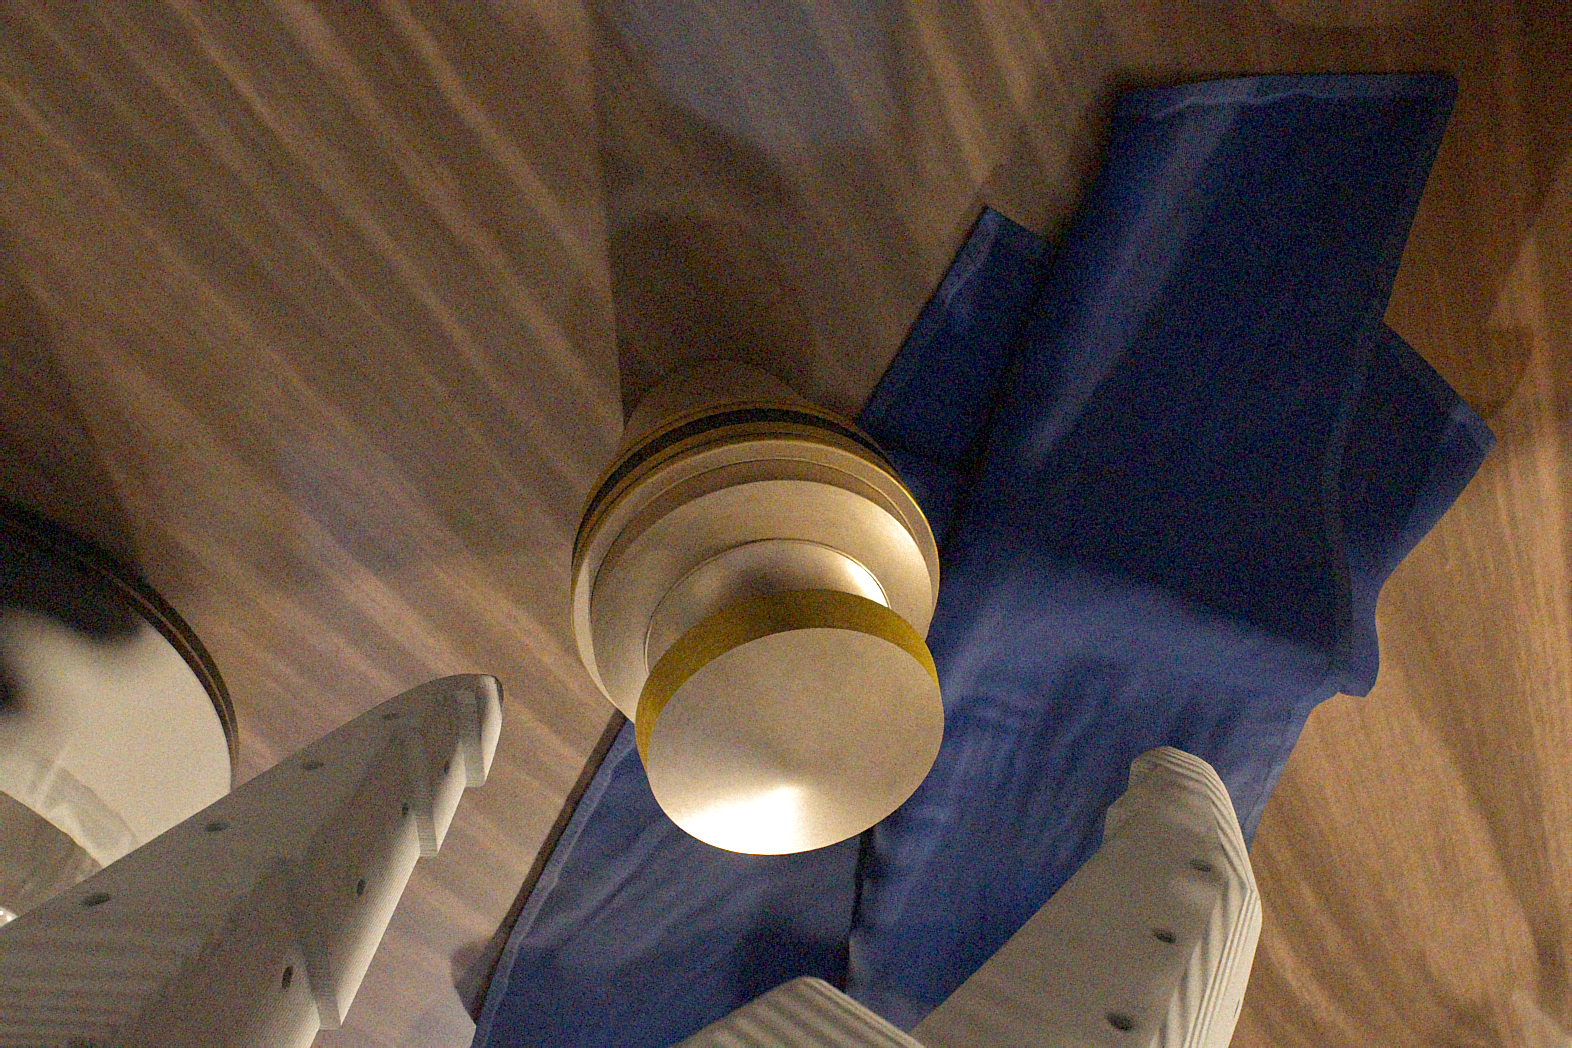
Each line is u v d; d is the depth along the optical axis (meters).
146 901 0.073
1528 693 0.255
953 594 0.189
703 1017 0.265
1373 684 0.207
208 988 0.068
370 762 0.091
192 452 0.164
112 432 0.160
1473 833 0.285
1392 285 0.182
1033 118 0.157
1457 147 0.172
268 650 0.186
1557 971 0.338
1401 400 0.196
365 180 0.146
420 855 0.102
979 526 0.181
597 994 0.253
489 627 0.192
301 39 0.136
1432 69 0.164
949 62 0.151
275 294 0.153
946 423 0.183
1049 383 0.171
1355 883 0.289
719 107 0.149
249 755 0.198
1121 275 0.165
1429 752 0.261
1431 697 0.250
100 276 0.147
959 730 0.219
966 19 0.148
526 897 0.233
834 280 0.166
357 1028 0.249
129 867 0.077
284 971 0.080
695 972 0.257
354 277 0.153
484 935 0.238
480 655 0.195
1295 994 0.317
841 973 0.268
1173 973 0.069
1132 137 0.153
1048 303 0.167
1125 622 0.201
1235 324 0.179
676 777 0.117
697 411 0.136
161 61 0.134
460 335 0.161
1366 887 0.291
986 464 0.178
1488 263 0.185
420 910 0.230
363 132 0.143
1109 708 0.227
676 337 0.167
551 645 0.196
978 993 0.066
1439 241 0.181
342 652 0.189
